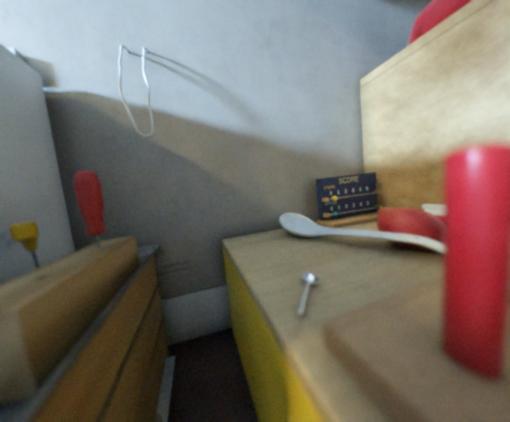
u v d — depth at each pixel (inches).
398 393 2.66
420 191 15.05
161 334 13.26
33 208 10.19
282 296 6.52
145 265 11.28
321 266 8.46
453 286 2.88
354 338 3.71
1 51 9.35
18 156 9.66
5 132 9.10
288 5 16.51
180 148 15.16
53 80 12.76
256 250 11.87
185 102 14.99
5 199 8.70
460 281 2.78
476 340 2.69
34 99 11.18
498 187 2.35
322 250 10.43
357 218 15.74
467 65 11.51
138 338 9.11
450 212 2.82
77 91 13.15
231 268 12.12
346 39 18.23
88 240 14.03
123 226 14.55
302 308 5.51
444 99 12.84
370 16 18.75
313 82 17.68
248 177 16.77
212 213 16.21
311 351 4.22
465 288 2.73
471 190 2.55
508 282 2.44
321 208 16.49
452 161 2.72
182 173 15.35
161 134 14.73
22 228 6.85
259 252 11.42
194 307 15.95
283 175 17.61
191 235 15.90
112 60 13.53
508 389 2.49
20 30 12.10
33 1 12.14
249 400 10.74
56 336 4.49
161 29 14.17
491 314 2.54
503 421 2.18
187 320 15.88
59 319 4.66
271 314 5.66
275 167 17.35
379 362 3.15
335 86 18.30
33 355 3.84
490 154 2.36
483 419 2.23
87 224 8.08
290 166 17.72
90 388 5.22
